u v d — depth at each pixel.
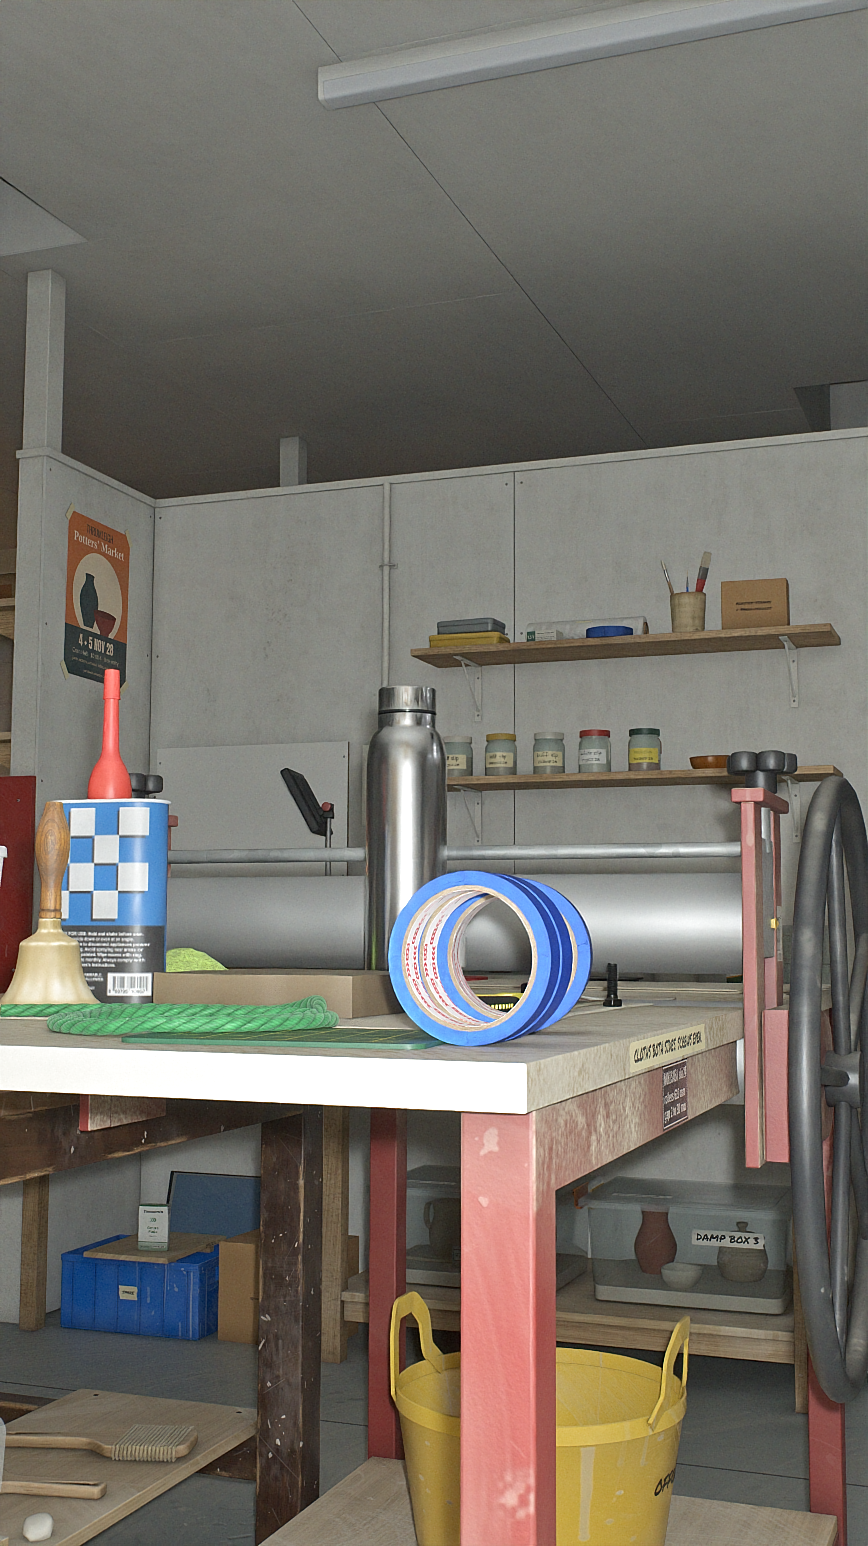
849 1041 1.493
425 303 4.294
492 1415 0.807
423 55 3.047
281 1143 2.232
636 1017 1.228
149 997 1.269
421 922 0.932
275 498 4.385
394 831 1.397
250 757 4.313
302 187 3.631
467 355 4.679
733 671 3.900
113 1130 1.770
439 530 4.206
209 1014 1.140
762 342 4.564
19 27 2.994
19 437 5.479
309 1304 2.221
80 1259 3.786
